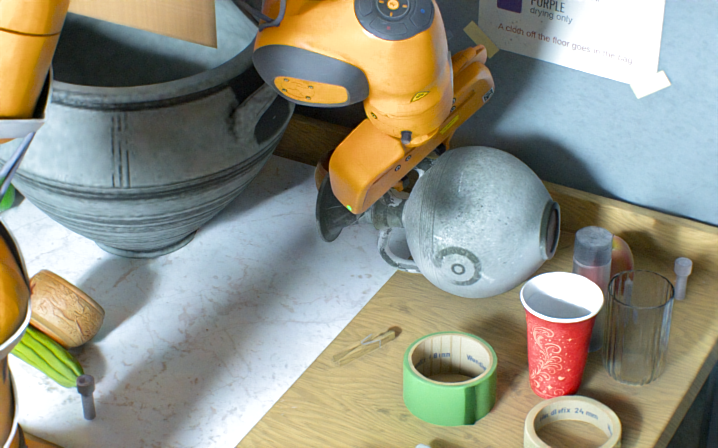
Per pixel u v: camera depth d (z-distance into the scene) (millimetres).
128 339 1718
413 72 1502
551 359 1594
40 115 1188
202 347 1706
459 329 1728
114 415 1616
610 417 1570
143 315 1753
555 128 1853
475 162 1700
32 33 1134
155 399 1636
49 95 1184
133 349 1704
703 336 1713
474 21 1836
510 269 1696
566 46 1790
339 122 2003
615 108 1801
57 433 1594
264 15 1501
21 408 1625
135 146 1644
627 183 1841
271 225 1894
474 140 1917
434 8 1485
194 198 1700
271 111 1729
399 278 1806
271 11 1532
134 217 1702
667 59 1739
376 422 1605
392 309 1759
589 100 1812
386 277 1806
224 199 1747
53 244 1866
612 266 1740
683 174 1799
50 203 1709
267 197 1944
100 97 1615
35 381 1661
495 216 1673
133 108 1637
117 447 1576
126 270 1822
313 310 1757
